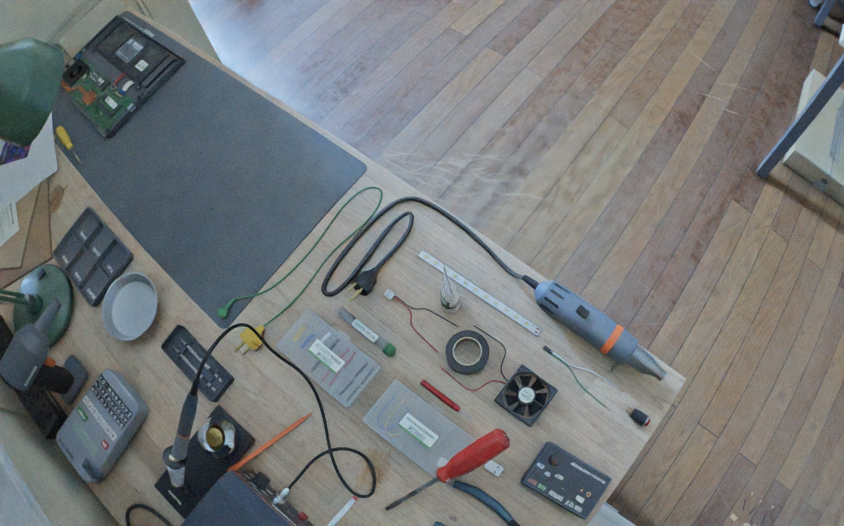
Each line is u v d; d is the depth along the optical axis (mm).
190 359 738
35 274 792
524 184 1679
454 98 1811
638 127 1734
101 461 657
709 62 1830
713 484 1314
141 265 802
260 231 806
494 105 1792
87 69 967
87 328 769
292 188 828
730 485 1306
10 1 818
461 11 1965
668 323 1494
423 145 1751
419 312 749
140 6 1171
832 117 1609
